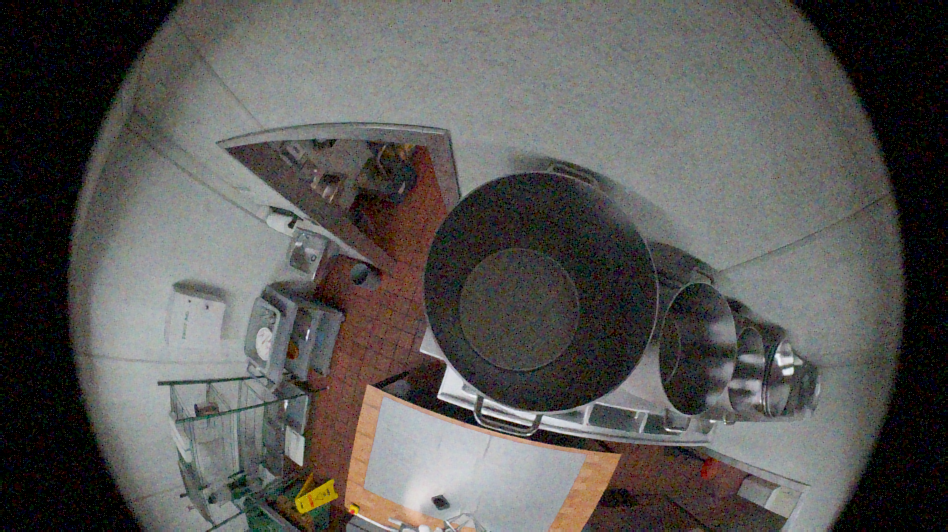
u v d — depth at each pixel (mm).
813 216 106
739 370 463
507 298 546
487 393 253
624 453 2031
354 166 2196
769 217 184
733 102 103
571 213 374
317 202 1099
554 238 479
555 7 109
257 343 1391
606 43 129
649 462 1985
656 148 225
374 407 1402
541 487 1290
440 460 1336
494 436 1373
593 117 228
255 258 1341
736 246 288
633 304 322
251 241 1256
